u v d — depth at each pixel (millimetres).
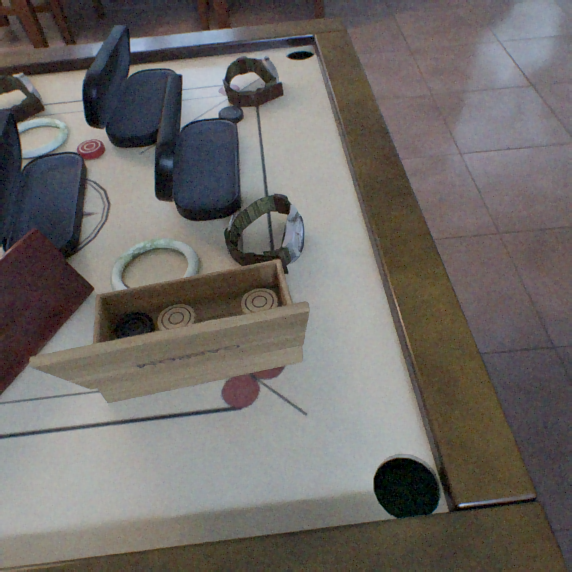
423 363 348
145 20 2032
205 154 549
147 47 703
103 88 593
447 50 1708
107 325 383
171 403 358
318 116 590
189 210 470
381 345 379
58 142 577
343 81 608
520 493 289
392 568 268
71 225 484
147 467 329
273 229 469
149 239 470
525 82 1543
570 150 1309
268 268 396
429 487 339
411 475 346
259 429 341
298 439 335
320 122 582
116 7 2141
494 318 980
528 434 826
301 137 564
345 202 487
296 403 352
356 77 612
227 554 277
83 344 396
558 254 1078
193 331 259
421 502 336
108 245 468
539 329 957
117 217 494
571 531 729
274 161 538
